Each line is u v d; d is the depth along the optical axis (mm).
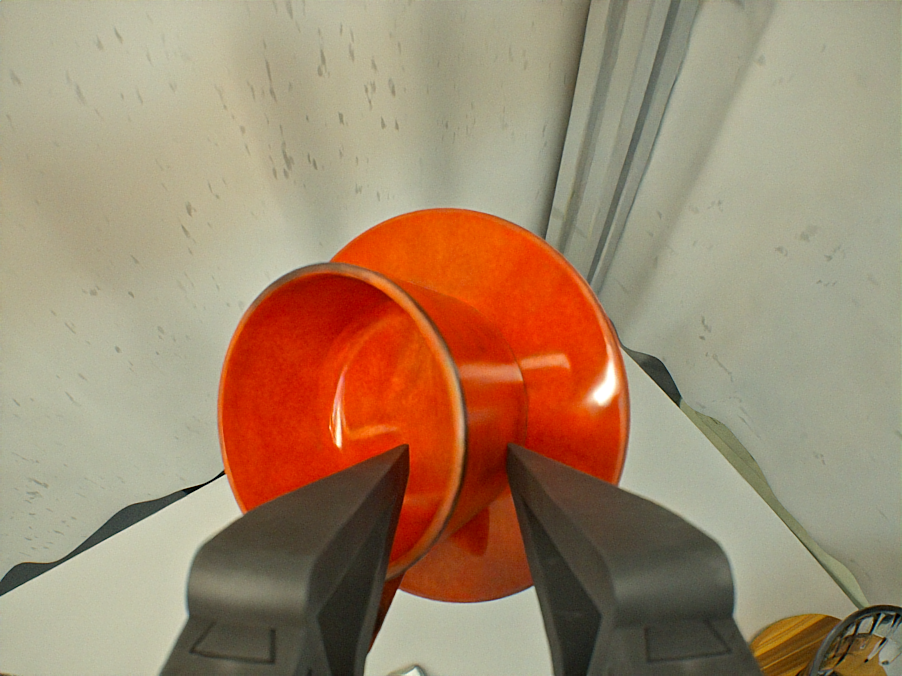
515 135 291
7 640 278
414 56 209
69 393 226
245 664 58
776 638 260
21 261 166
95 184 176
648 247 351
